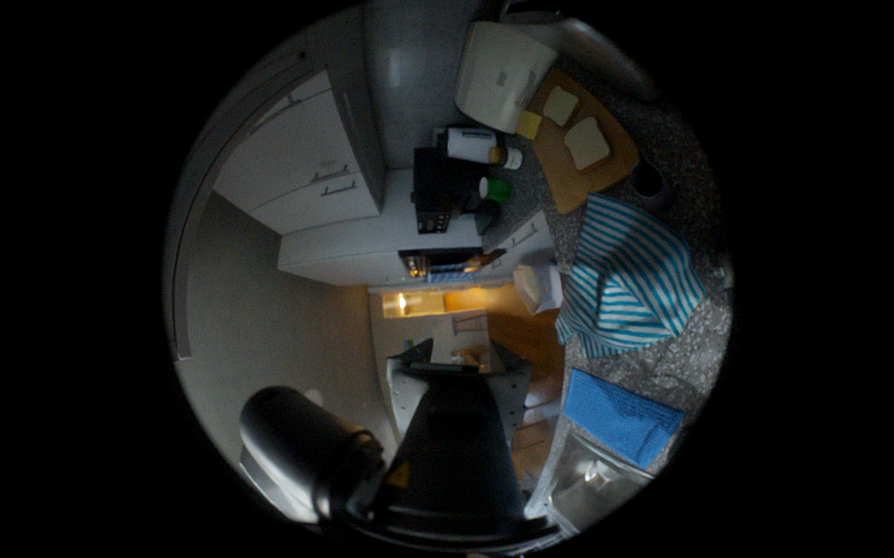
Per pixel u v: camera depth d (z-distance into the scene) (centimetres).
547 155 27.3
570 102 13.2
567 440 20.6
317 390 91.4
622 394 12.4
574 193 23.5
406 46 15.4
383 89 33.7
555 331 135.0
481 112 33.8
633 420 7.3
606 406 14.8
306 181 41.1
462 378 9.9
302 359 92.0
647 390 7.7
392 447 212.7
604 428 12.5
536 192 37.5
